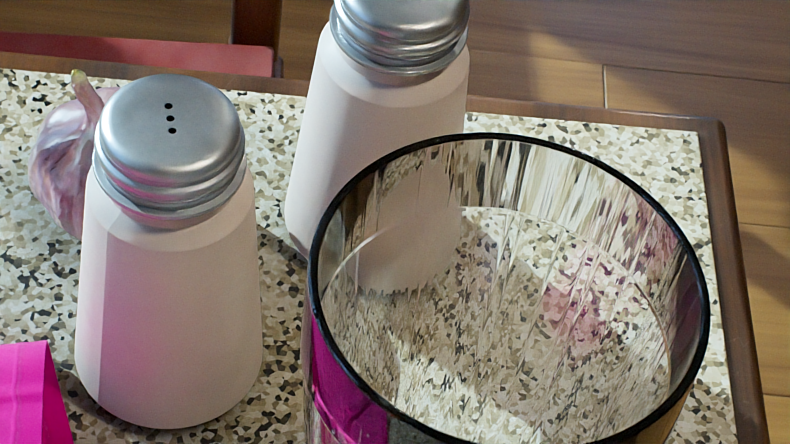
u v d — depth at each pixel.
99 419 0.503
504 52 1.687
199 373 0.481
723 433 0.523
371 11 0.468
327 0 1.708
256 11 1.003
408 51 0.470
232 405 0.502
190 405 0.490
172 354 0.472
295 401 0.514
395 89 0.483
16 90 0.583
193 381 0.483
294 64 1.645
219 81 0.598
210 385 0.487
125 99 0.437
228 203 0.449
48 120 0.535
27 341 0.518
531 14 1.726
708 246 0.571
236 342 0.483
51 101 0.582
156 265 0.445
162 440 0.501
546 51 1.694
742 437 0.524
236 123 0.438
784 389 1.458
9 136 0.570
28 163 0.534
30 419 0.484
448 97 0.489
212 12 1.679
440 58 0.480
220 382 0.489
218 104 0.440
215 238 0.445
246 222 0.454
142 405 0.489
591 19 1.730
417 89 0.484
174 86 0.442
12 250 0.540
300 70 1.641
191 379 0.482
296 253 0.551
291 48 1.659
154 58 0.988
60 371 0.512
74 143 0.518
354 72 0.485
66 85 0.587
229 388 0.495
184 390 0.484
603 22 1.729
